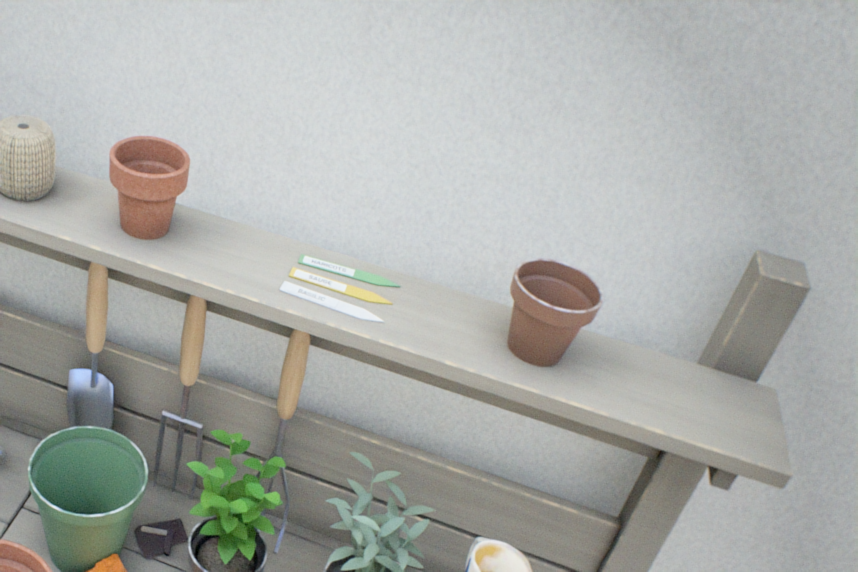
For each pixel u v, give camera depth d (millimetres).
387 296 1063
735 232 1029
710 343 1062
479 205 1113
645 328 1122
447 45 1029
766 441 952
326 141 1136
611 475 1246
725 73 951
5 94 1258
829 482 1145
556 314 943
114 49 1168
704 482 1204
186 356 1248
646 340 1130
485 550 1037
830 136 948
